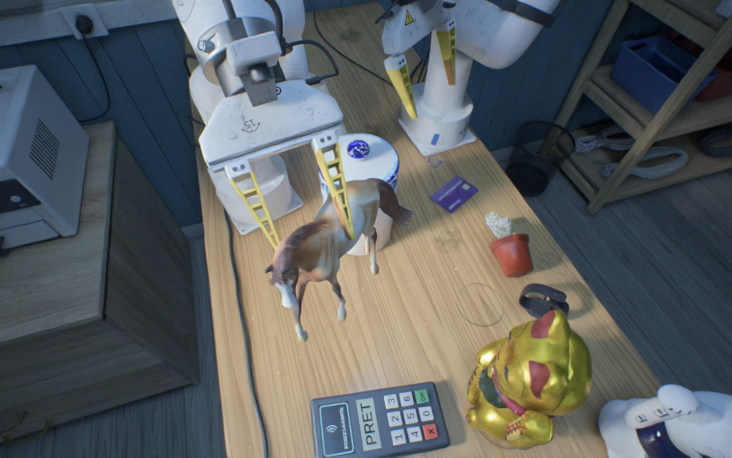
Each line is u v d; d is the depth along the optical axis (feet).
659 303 5.240
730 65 5.167
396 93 3.082
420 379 1.808
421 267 2.156
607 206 6.221
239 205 2.189
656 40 5.262
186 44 3.553
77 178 3.417
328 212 1.215
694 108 5.064
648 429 1.363
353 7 3.920
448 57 2.020
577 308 2.003
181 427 4.436
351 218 1.154
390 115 2.925
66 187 3.202
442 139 2.605
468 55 2.099
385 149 1.886
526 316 1.981
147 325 3.668
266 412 1.735
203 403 4.582
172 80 3.989
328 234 1.140
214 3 1.025
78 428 4.444
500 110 5.829
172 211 5.410
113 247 3.399
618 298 5.290
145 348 3.513
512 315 1.985
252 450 1.649
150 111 4.175
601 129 6.706
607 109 5.330
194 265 5.685
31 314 2.801
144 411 4.540
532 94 5.769
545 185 6.481
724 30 3.808
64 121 3.454
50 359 3.132
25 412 3.727
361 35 3.603
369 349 1.893
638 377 1.800
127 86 3.897
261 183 2.173
